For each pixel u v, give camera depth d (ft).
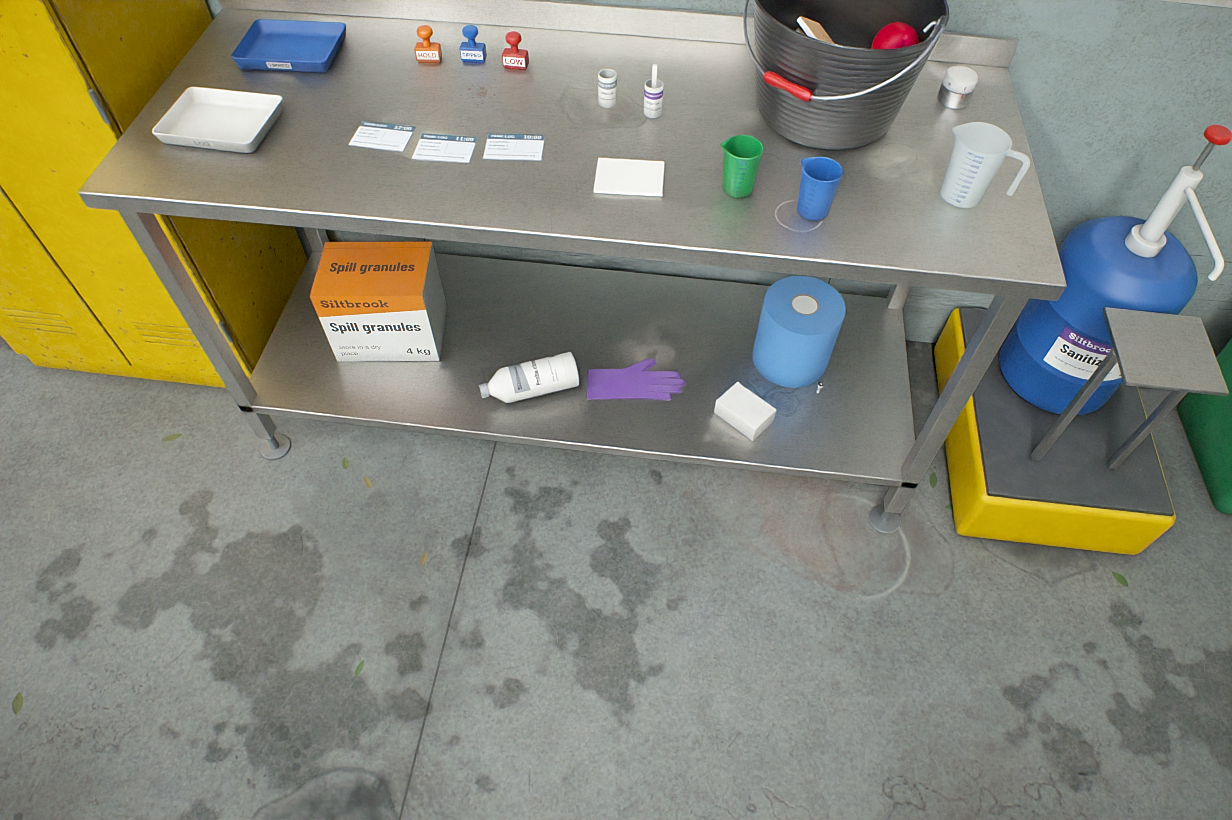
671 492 6.912
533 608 6.308
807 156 4.881
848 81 4.422
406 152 4.883
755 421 6.266
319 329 7.003
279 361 6.797
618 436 6.378
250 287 6.988
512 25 5.699
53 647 6.087
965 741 5.739
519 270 7.424
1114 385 6.277
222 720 5.794
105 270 6.261
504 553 6.576
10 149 5.355
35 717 5.783
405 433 7.245
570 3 5.521
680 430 6.414
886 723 5.813
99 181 4.729
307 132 4.997
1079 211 6.439
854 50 4.235
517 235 4.510
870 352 6.886
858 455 6.287
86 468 7.012
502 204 4.613
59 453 7.099
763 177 4.763
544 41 5.599
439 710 5.853
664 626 6.229
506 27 5.703
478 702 5.888
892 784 5.573
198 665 6.023
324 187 4.695
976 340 4.912
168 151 4.891
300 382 6.669
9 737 5.699
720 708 5.873
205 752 5.664
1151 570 6.505
